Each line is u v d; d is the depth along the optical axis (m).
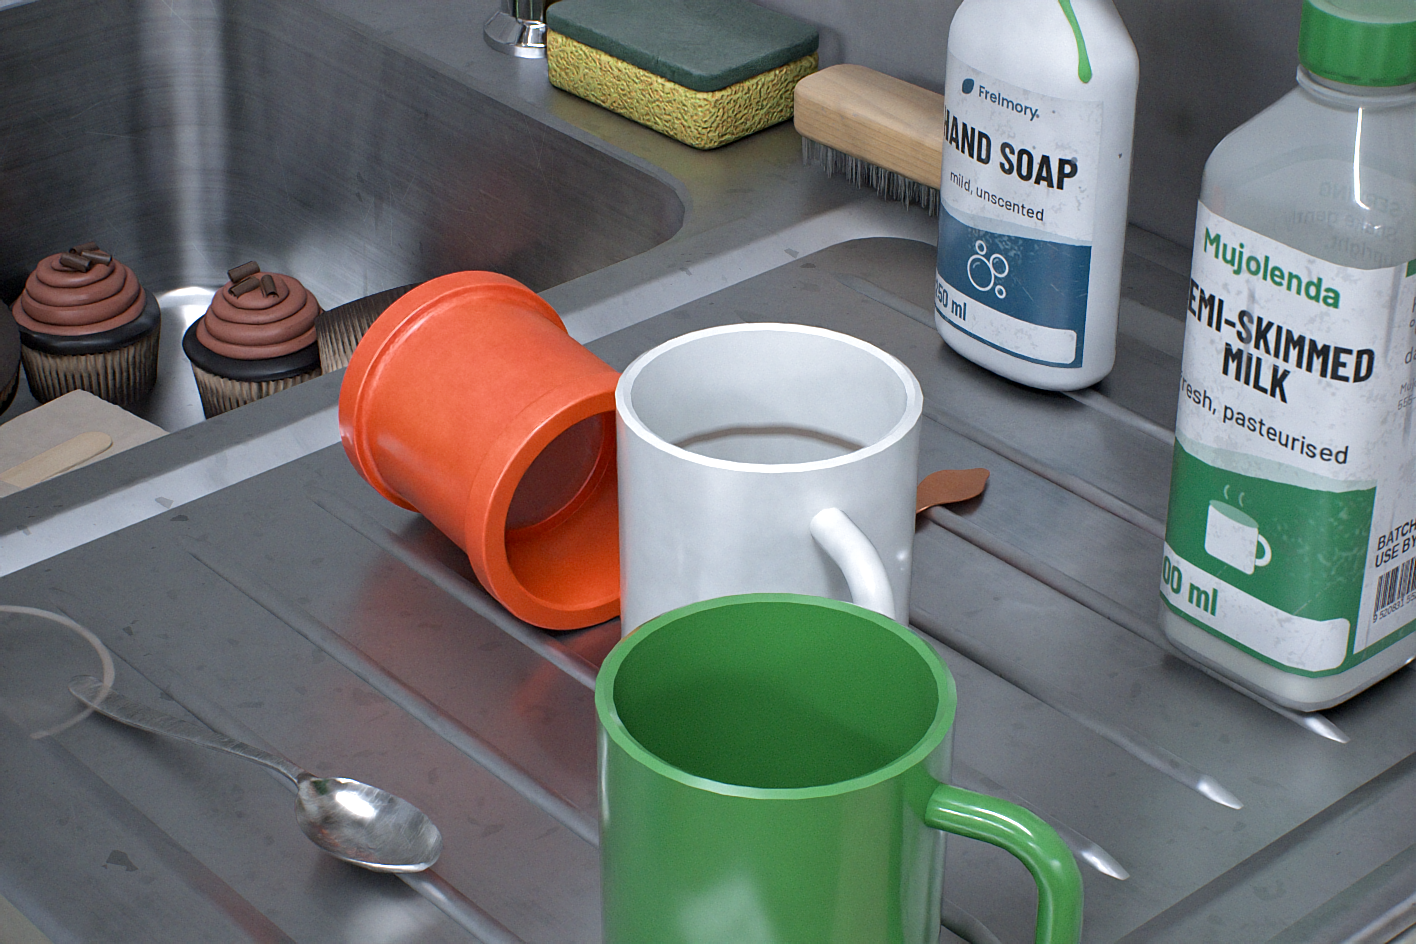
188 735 0.787
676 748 0.697
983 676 0.832
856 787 0.624
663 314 1.020
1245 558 0.800
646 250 1.124
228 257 1.340
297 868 0.755
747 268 1.046
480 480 0.814
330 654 0.838
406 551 0.882
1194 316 0.787
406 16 1.236
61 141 1.287
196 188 1.328
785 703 0.700
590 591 0.854
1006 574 0.878
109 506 0.899
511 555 0.866
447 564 0.880
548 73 1.172
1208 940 0.723
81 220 1.306
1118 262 0.951
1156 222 1.065
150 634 0.847
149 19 1.293
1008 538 0.895
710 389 0.807
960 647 0.842
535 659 0.837
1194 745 0.804
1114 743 0.804
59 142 1.286
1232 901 0.736
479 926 0.732
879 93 1.084
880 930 0.648
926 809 0.643
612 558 0.864
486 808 0.777
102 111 1.296
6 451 1.200
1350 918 0.728
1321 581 0.787
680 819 0.631
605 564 0.863
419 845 0.752
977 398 0.970
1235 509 0.797
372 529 0.892
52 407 1.231
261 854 0.760
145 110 1.308
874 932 0.648
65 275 1.237
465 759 0.796
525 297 0.883
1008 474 0.928
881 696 0.686
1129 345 1.003
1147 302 1.016
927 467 0.931
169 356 1.298
